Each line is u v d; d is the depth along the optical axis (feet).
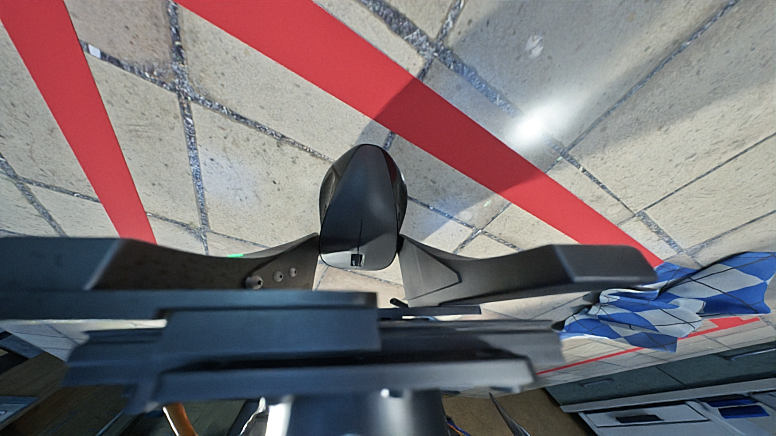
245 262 0.174
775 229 0.493
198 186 0.375
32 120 0.294
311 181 0.373
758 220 0.470
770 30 0.247
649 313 0.645
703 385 2.147
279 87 0.275
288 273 0.269
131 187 0.372
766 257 0.518
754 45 0.257
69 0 0.218
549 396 3.368
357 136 0.321
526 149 0.342
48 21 0.227
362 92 0.280
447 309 0.249
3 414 3.540
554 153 0.348
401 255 0.424
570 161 0.358
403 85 0.276
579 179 0.384
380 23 0.235
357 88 0.277
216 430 9.791
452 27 0.239
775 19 0.241
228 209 0.412
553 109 0.301
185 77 0.265
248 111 0.293
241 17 0.229
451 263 0.213
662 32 0.246
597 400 2.777
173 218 0.425
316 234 0.413
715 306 0.610
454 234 0.478
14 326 0.758
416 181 0.378
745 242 0.524
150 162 0.341
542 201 0.417
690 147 0.346
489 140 0.329
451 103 0.292
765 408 2.415
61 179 0.359
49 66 0.253
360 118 0.303
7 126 0.299
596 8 0.231
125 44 0.242
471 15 0.232
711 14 0.237
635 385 2.544
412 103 0.291
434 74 0.269
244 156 0.338
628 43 0.252
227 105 0.287
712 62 0.267
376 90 0.279
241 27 0.234
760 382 1.880
